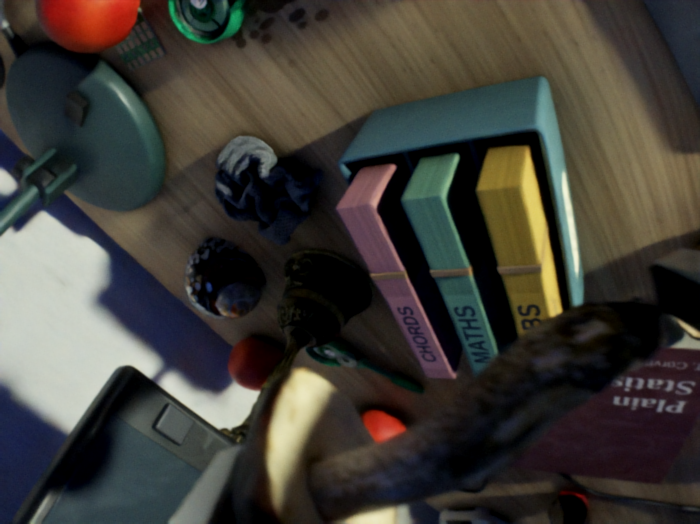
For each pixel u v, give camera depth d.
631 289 0.261
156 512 0.156
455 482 0.055
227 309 0.373
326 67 0.229
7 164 0.411
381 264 0.208
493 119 0.177
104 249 0.475
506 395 0.057
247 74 0.248
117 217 0.405
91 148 0.309
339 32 0.212
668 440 0.314
